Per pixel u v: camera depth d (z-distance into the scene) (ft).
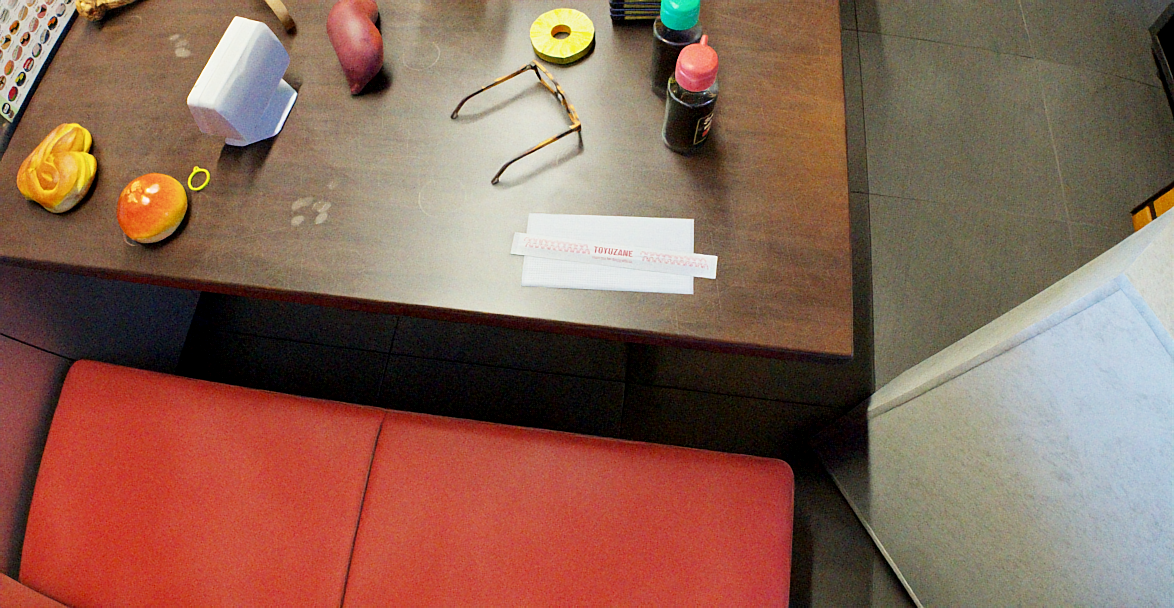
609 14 2.762
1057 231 4.955
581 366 4.680
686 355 4.684
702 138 2.400
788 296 2.260
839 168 2.443
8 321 2.877
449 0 2.830
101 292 3.570
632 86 2.613
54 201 2.413
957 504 3.129
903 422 3.271
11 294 2.884
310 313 4.902
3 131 2.674
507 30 2.748
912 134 5.324
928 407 3.068
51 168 2.405
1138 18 5.856
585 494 2.917
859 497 3.877
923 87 5.504
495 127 2.562
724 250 2.332
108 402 3.141
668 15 2.183
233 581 2.806
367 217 2.431
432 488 2.950
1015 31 5.748
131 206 2.288
